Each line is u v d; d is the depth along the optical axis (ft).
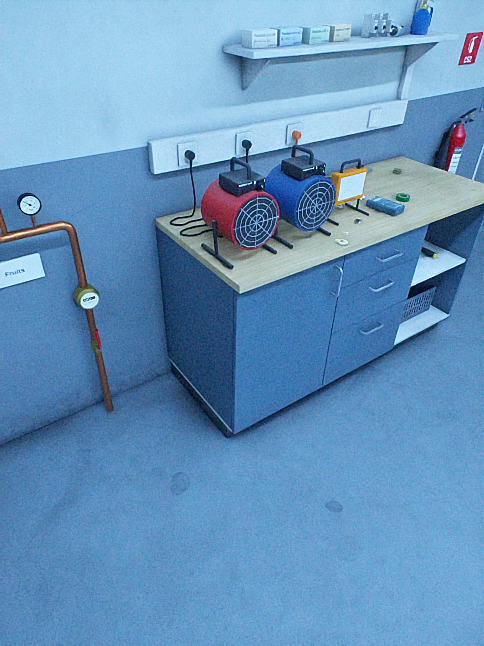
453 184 7.856
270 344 6.225
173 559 5.719
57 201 5.672
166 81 5.710
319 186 5.645
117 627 5.134
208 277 5.794
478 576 5.653
